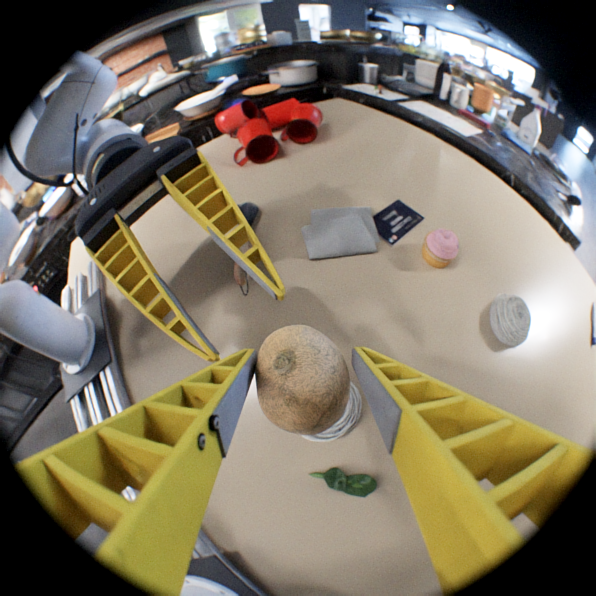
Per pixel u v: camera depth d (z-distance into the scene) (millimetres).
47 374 865
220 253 411
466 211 411
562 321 273
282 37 860
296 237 408
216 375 78
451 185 452
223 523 211
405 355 302
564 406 201
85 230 118
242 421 283
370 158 510
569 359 236
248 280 378
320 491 232
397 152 521
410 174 473
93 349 308
